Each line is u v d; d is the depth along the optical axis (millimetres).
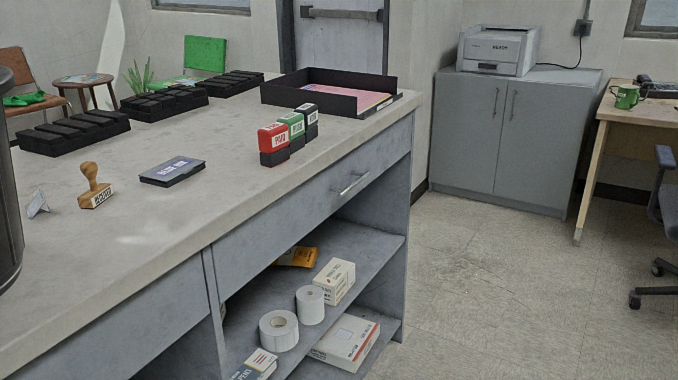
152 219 831
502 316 2126
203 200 891
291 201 1059
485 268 2445
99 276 687
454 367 1872
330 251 1686
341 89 1545
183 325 847
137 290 718
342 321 1859
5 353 571
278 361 1219
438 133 3004
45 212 859
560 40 2892
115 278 683
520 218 2890
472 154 2945
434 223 2852
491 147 2870
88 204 859
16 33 3800
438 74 2862
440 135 3002
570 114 2588
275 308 1422
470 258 2525
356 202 1822
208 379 1006
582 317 2116
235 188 935
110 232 794
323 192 1172
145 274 724
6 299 646
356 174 1271
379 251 1682
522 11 2934
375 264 1613
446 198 3135
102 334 706
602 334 2024
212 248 871
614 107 2312
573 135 2620
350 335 1791
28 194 925
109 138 1197
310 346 1296
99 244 762
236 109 1404
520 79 2666
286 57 3961
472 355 1926
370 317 1951
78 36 4211
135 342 762
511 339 2002
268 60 4013
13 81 612
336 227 1832
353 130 1226
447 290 2292
